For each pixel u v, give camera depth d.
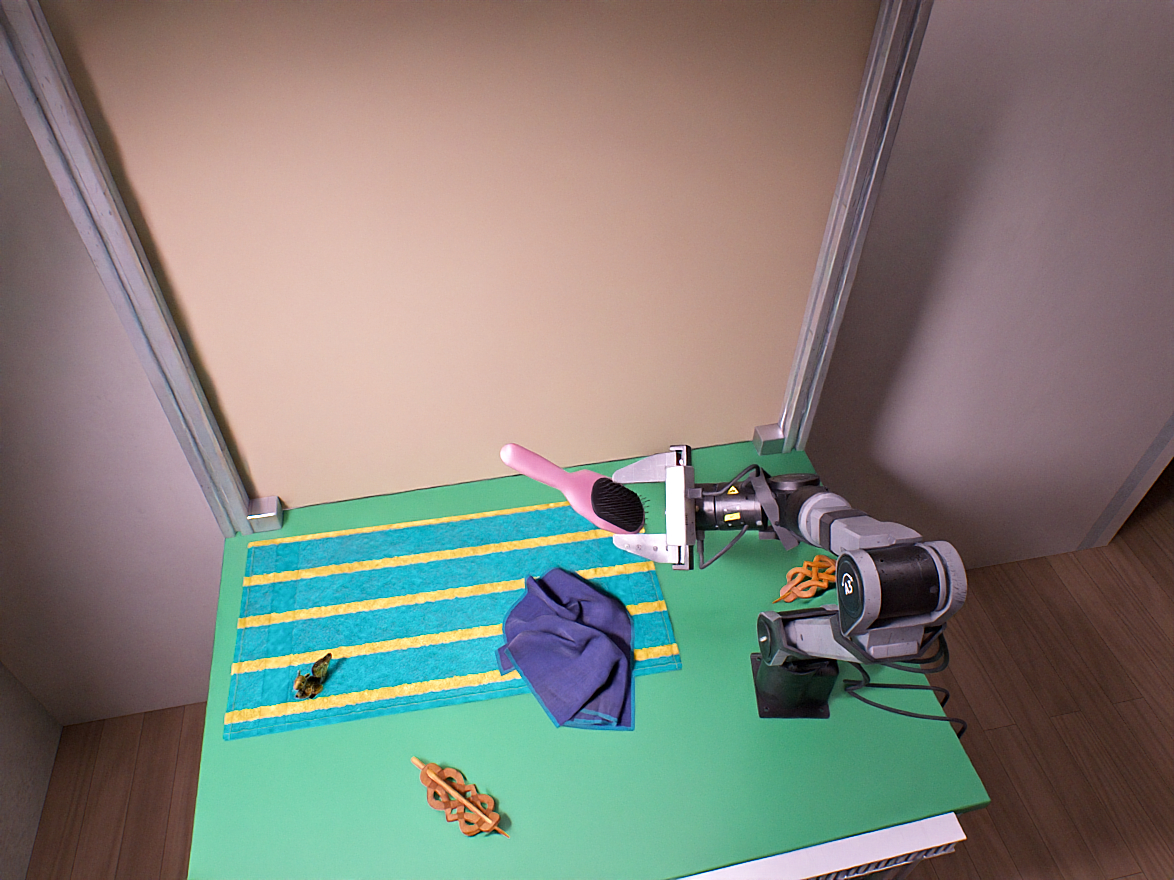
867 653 0.744
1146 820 1.750
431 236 0.990
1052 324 1.579
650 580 1.181
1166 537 2.283
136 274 0.899
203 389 1.072
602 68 0.894
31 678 1.688
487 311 1.085
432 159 0.924
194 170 0.875
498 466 1.296
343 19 0.806
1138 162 1.346
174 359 0.984
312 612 1.130
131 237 0.895
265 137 0.867
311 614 1.128
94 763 1.773
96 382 1.230
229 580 1.167
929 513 1.957
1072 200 1.374
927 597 0.702
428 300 1.053
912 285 1.433
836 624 0.754
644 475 1.026
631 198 1.014
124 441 1.317
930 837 0.955
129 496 1.400
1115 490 2.062
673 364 1.225
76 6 0.750
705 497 0.983
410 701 1.045
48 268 1.092
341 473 1.231
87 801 1.719
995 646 2.030
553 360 1.168
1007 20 1.126
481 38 0.846
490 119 0.907
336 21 0.805
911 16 0.897
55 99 0.763
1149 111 1.280
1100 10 1.144
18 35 0.722
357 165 0.910
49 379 1.210
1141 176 1.368
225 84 0.823
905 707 1.062
